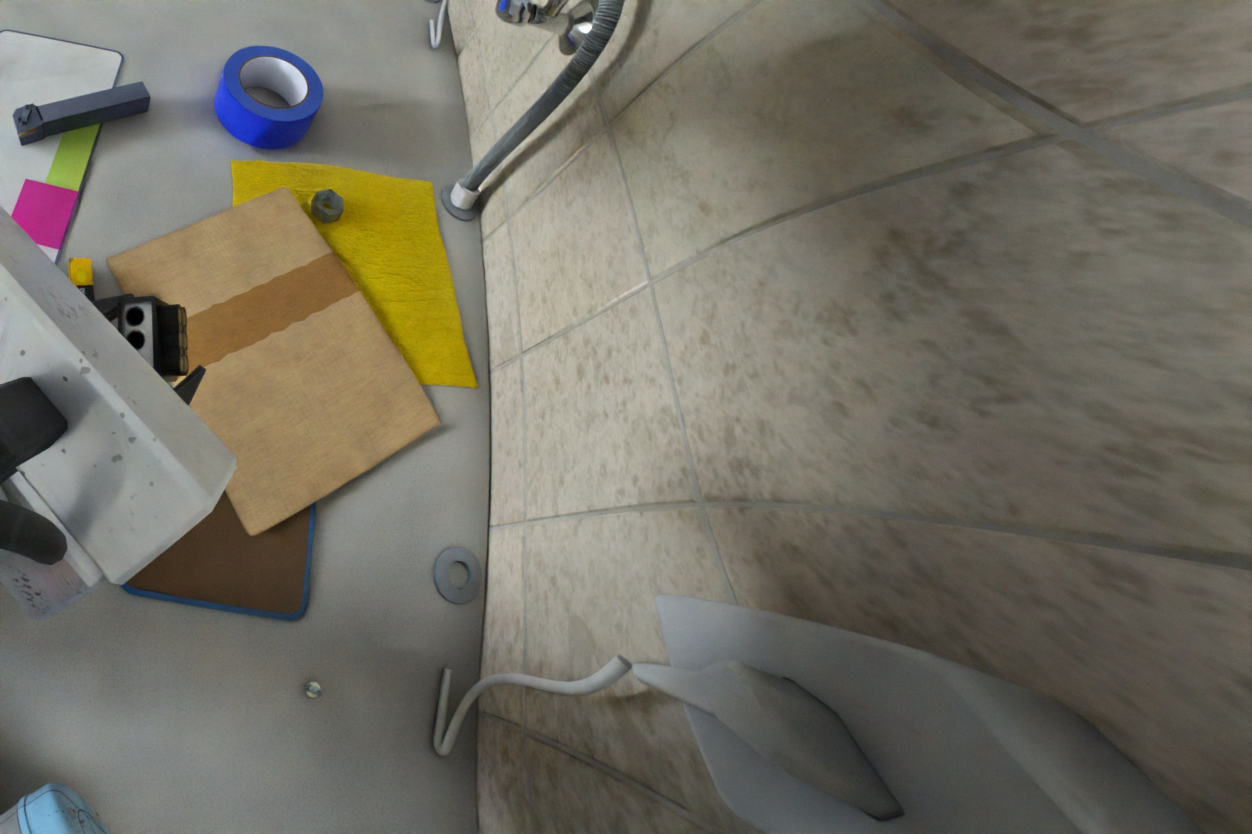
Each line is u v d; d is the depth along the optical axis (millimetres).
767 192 264
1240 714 168
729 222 280
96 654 408
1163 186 187
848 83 245
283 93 669
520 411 442
